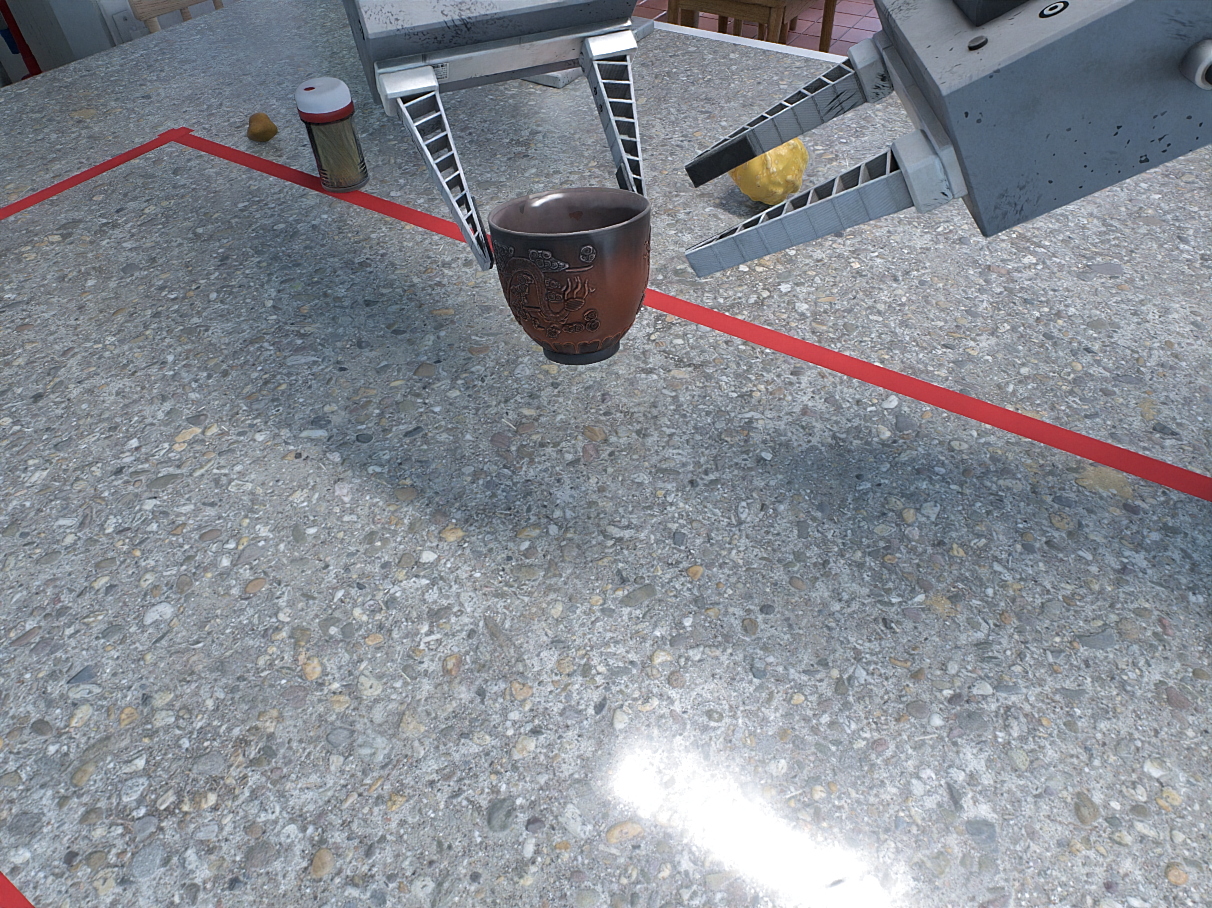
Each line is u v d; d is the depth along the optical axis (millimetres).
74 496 487
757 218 312
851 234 666
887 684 385
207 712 386
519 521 462
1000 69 248
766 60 934
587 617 416
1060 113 255
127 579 442
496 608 422
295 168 781
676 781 356
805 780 354
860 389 532
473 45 378
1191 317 575
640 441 505
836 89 356
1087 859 328
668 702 382
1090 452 486
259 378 560
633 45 396
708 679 390
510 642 407
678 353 564
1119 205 685
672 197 718
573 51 402
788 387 536
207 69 970
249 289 637
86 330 605
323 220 709
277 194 745
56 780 365
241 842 343
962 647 397
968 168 269
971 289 607
